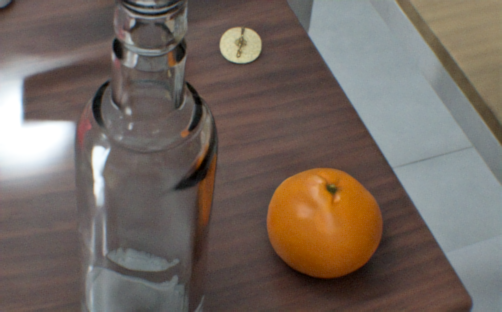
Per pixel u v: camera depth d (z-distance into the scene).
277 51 0.759
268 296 0.634
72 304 0.621
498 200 1.757
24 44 0.746
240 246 0.654
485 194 1.763
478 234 1.711
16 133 0.696
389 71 1.921
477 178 1.783
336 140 0.712
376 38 1.971
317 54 0.760
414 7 0.805
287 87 0.738
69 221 0.657
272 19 0.778
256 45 0.759
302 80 0.743
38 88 0.721
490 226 1.723
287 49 0.760
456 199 1.752
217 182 0.683
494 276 1.347
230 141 0.705
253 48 0.757
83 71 0.734
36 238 0.647
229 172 0.689
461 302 0.641
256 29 0.771
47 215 0.658
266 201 0.677
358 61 1.930
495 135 0.748
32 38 0.750
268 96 0.732
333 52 1.940
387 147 1.811
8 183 0.671
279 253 0.632
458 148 1.821
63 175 0.678
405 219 0.676
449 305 0.639
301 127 0.717
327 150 0.706
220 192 0.679
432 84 0.812
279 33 0.770
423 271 0.652
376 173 0.697
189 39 0.760
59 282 0.629
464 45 0.781
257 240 0.658
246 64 0.749
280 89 0.736
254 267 0.646
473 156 1.812
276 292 0.636
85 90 0.723
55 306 0.619
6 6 0.768
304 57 0.757
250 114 0.720
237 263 0.647
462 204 1.747
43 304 0.619
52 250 0.643
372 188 0.689
